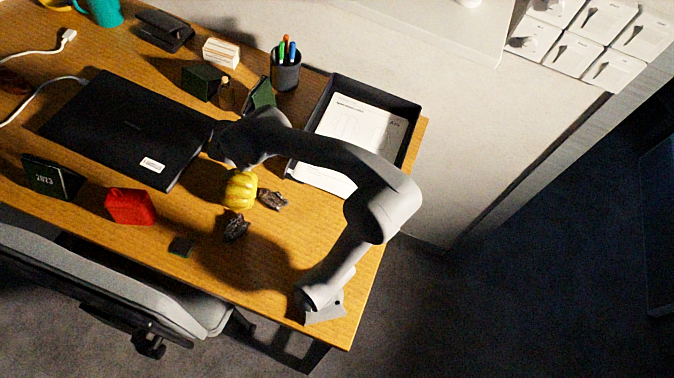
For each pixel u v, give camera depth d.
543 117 1.064
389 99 1.136
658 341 1.788
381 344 1.595
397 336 1.620
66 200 0.893
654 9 0.781
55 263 0.687
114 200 0.815
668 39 0.789
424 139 1.280
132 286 0.688
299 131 0.540
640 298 1.887
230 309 1.129
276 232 0.945
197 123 1.022
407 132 1.129
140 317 0.687
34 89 1.010
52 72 1.050
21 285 1.482
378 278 1.721
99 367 1.402
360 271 0.934
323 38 1.110
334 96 1.140
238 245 0.915
